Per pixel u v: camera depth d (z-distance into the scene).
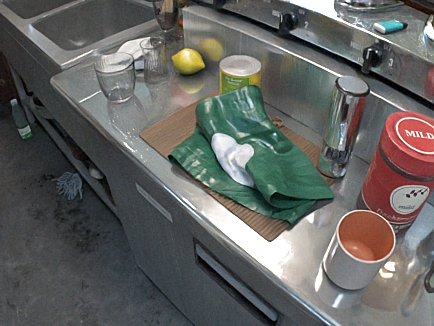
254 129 0.629
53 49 0.925
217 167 0.596
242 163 0.552
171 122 0.692
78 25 1.267
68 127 1.089
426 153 0.400
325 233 0.506
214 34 0.749
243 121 0.628
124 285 1.281
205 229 0.532
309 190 0.541
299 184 0.544
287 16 0.595
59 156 1.798
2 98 2.008
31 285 1.253
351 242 0.485
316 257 0.478
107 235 1.447
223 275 0.617
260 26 0.705
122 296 1.246
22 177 1.687
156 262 0.973
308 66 0.607
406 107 0.505
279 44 0.645
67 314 1.176
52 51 0.916
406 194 0.433
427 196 0.442
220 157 0.585
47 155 1.805
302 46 0.641
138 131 0.680
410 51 0.473
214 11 0.768
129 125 0.693
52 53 0.906
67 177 1.643
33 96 1.642
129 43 0.877
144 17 1.180
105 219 1.508
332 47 0.588
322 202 0.549
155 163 0.617
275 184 0.499
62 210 1.539
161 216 0.724
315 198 0.529
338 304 0.423
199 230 0.551
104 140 0.700
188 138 0.631
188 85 0.791
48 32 1.190
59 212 1.530
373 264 0.381
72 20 1.237
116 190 0.902
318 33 0.595
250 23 0.716
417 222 0.509
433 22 0.552
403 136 0.424
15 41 1.212
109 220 1.504
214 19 0.733
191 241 0.665
